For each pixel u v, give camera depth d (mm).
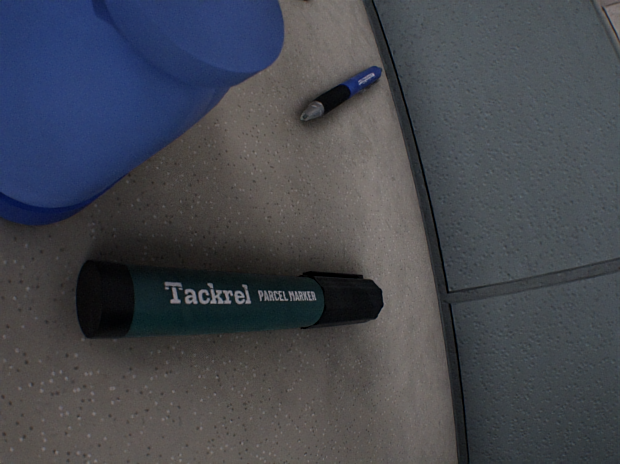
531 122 272
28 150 61
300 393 167
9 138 58
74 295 101
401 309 256
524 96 273
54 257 98
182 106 67
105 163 69
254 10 67
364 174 252
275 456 147
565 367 260
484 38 287
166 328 106
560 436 258
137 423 107
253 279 135
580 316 254
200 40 54
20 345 85
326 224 207
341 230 217
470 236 308
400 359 243
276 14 72
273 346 160
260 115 183
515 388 285
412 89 330
